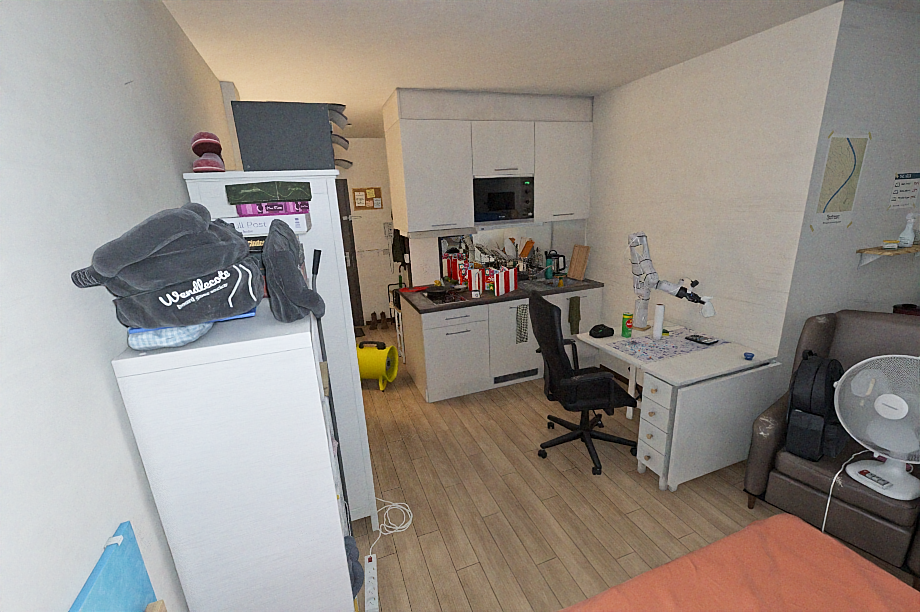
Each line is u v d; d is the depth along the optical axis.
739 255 2.535
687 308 2.951
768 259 2.376
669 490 2.360
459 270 4.042
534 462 2.667
